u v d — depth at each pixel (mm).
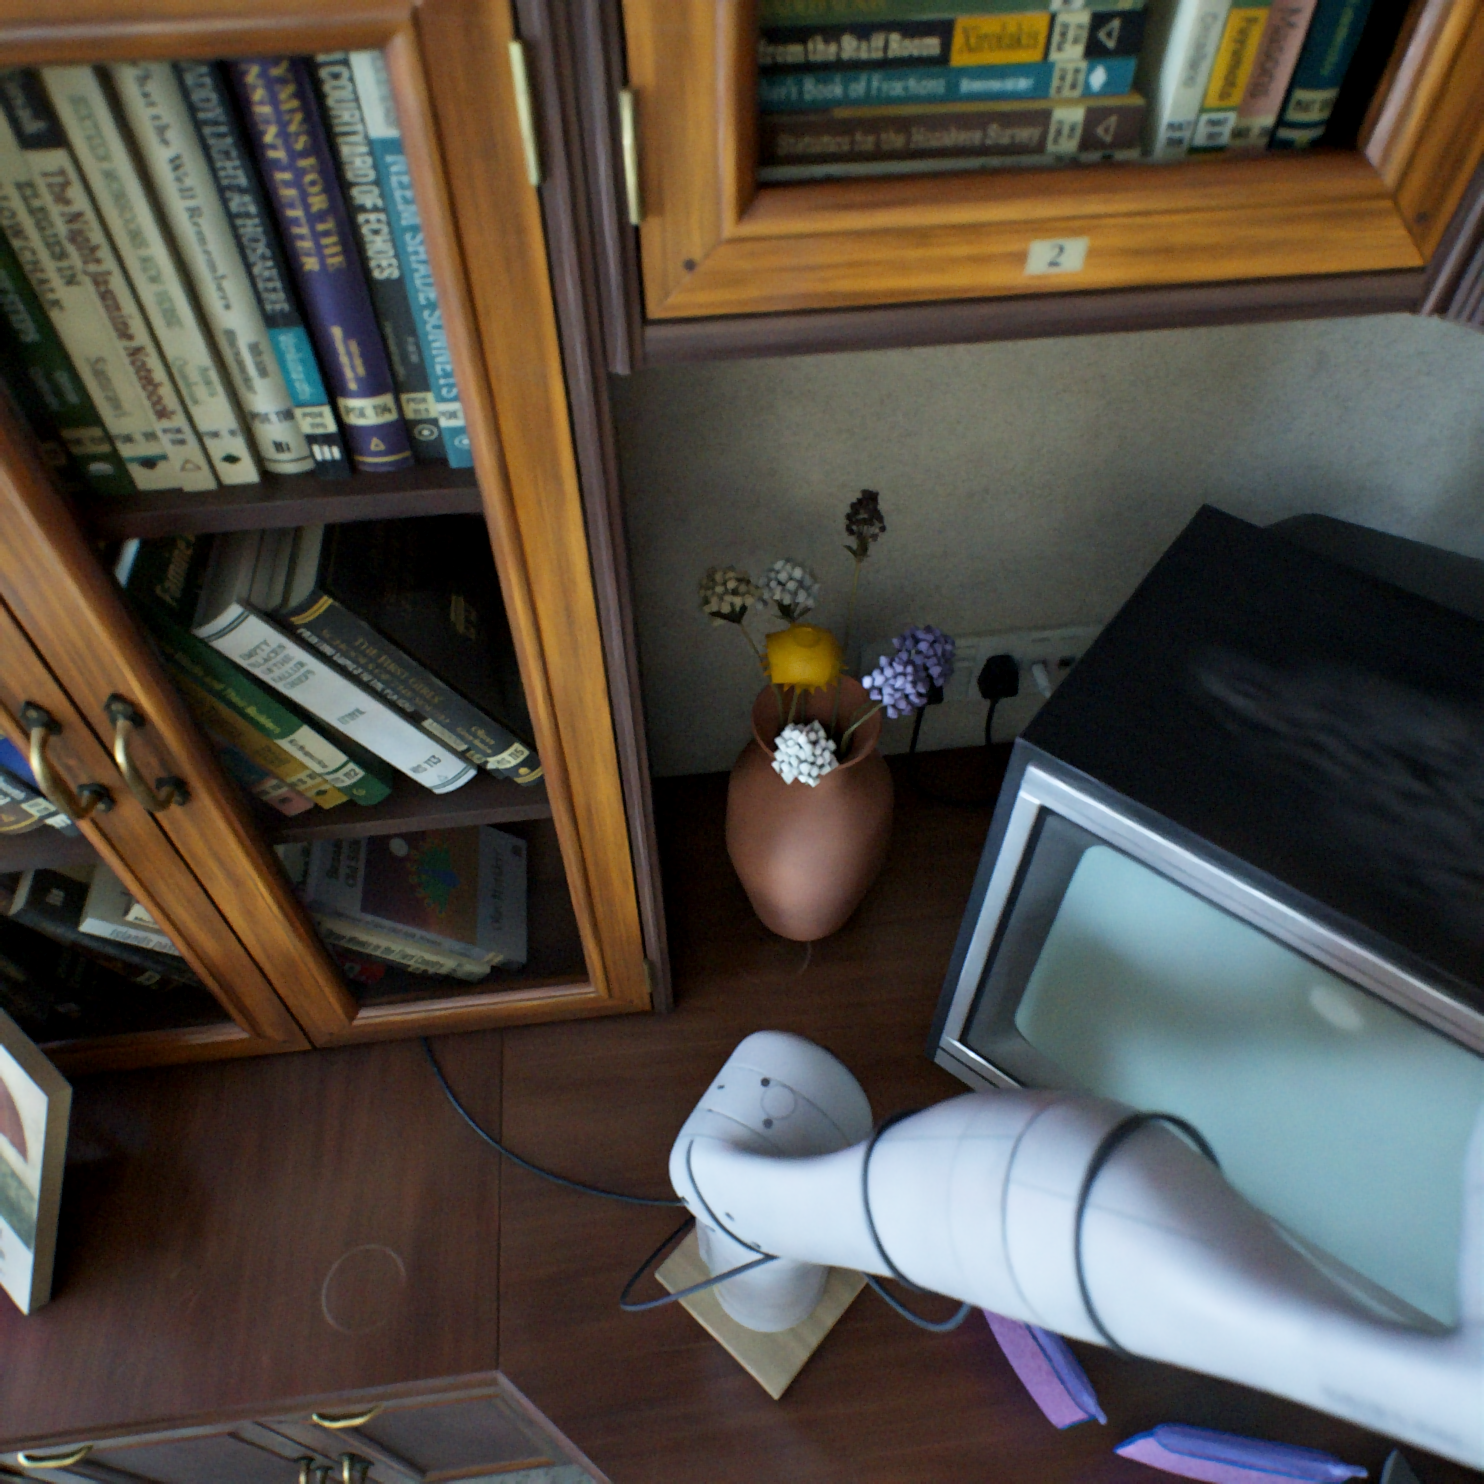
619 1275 878
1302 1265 370
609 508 571
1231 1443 705
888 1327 855
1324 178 485
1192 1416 818
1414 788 605
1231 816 594
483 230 457
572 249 464
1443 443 961
